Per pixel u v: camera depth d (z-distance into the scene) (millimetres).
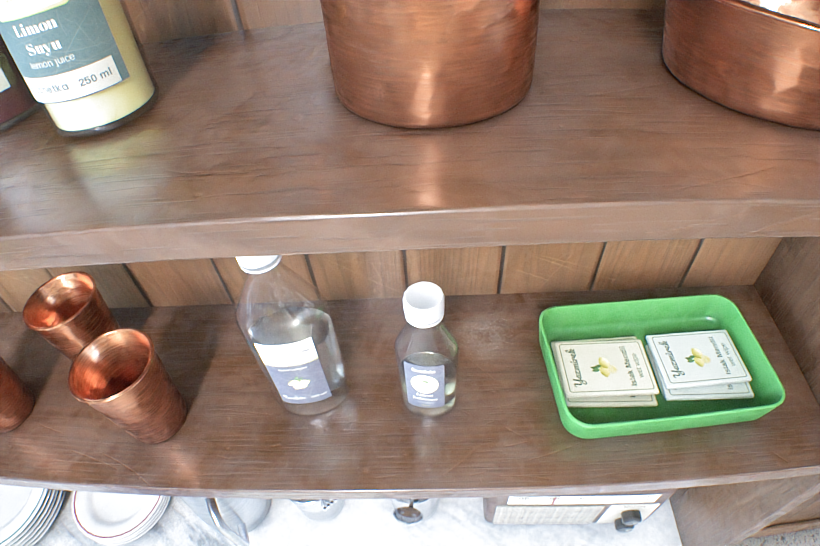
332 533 733
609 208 174
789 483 451
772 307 482
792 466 378
